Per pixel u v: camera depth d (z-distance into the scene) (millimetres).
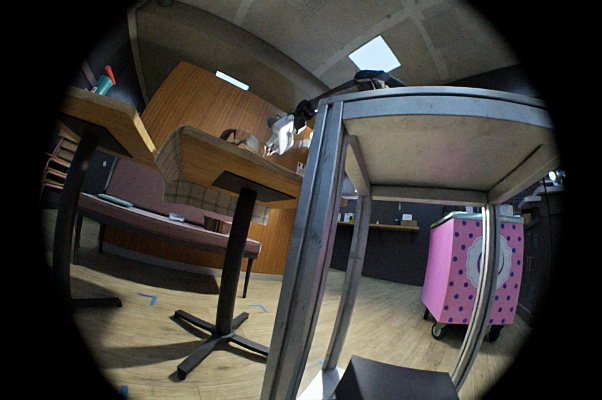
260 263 1704
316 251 166
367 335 805
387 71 1943
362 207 479
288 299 165
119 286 533
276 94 2417
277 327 160
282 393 127
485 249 277
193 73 1252
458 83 1509
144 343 317
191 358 342
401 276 2645
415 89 155
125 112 200
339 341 383
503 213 1657
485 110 104
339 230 3771
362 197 481
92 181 1460
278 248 1851
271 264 1783
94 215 509
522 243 477
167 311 583
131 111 213
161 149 270
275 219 1849
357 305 1360
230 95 1537
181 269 1205
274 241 1826
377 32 1382
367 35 1473
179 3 914
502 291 486
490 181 249
